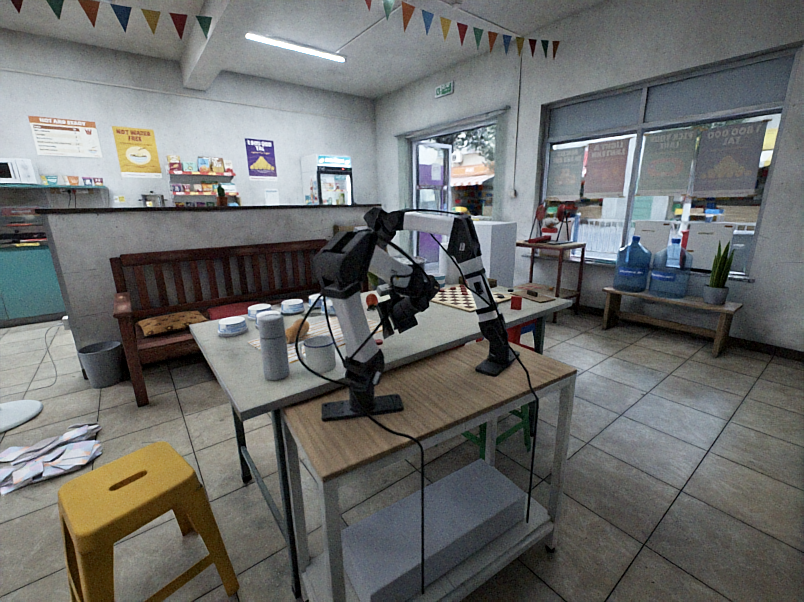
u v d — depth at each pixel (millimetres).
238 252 2975
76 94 4084
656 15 3051
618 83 3355
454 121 4928
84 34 3832
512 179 4405
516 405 964
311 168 5466
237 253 2972
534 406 1838
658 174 3342
